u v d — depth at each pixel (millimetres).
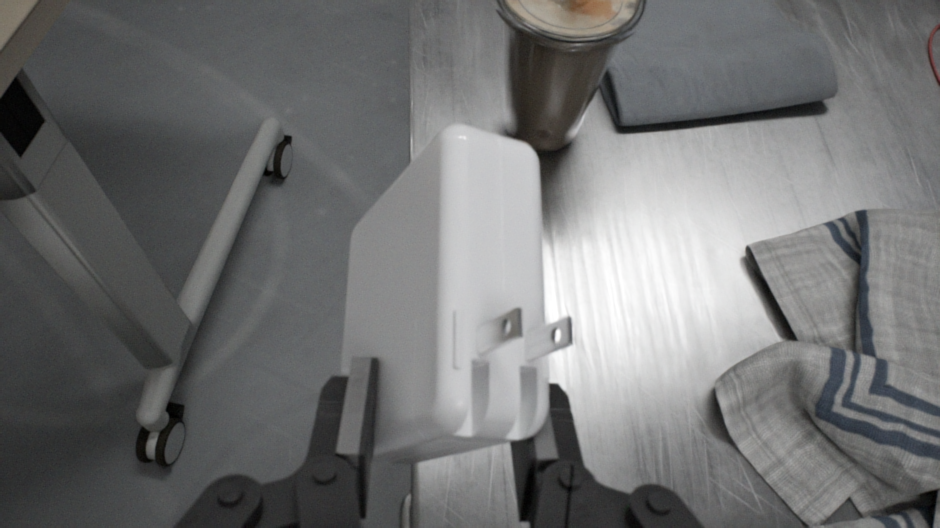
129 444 1090
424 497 304
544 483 148
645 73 418
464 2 472
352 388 170
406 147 1431
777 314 362
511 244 167
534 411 157
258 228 1310
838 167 416
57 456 1073
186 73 1502
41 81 1467
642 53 424
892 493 314
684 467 317
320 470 144
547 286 362
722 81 421
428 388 154
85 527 1023
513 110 385
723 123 429
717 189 402
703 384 339
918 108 447
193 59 1525
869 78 459
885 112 443
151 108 1446
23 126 612
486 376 153
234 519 134
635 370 341
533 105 368
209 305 1222
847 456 317
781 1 494
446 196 166
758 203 398
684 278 369
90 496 1046
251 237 1299
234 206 1172
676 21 462
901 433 299
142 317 891
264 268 1267
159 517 1037
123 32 1556
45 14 547
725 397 319
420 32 454
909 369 313
